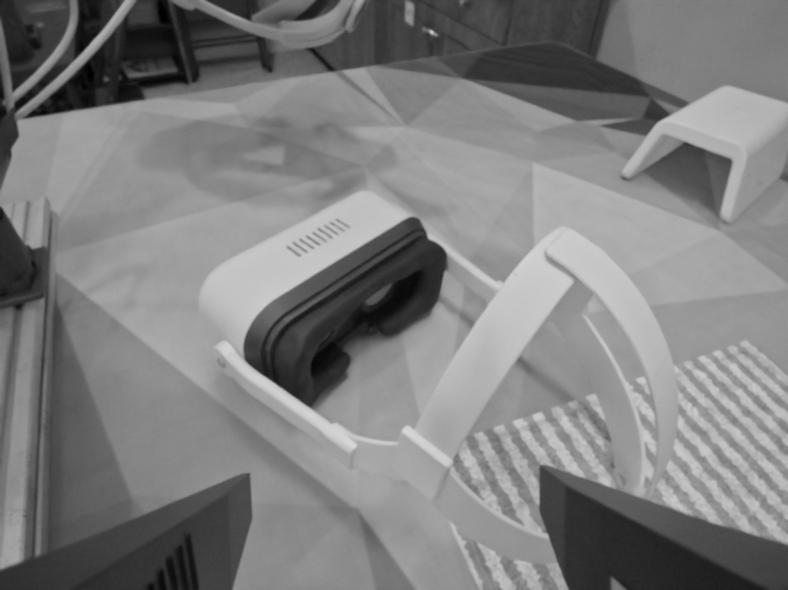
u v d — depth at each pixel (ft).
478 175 2.048
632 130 2.390
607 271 0.721
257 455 1.121
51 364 1.282
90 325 1.403
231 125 2.356
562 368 1.318
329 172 2.046
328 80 2.796
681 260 1.661
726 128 1.752
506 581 0.927
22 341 1.225
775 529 1.002
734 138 1.694
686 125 1.767
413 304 1.363
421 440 0.803
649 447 1.135
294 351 0.999
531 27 4.773
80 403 1.213
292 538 0.991
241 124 2.365
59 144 2.196
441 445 0.788
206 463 1.105
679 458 1.116
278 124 2.371
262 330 1.013
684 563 0.197
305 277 1.081
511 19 4.635
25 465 0.987
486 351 0.716
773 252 1.703
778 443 1.146
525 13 4.653
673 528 0.217
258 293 1.038
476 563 0.949
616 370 1.056
